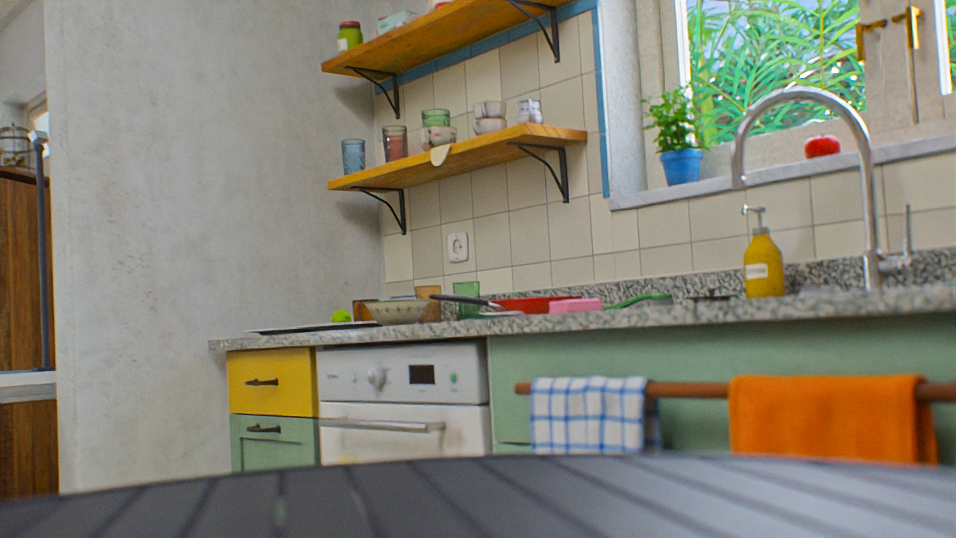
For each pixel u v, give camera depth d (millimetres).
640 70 2498
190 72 2801
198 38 2826
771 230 2051
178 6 2796
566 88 2506
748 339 1425
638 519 782
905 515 750
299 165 2999
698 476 983
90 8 2639
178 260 2731
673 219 2246
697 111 2311
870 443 1203
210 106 2831
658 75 2460
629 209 2346
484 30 2691
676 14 2442
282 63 2992
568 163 2501
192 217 2768
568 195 2501
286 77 2996
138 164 2683
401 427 1979
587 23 2450
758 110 1766
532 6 2498
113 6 2678
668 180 2291
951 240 1772
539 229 2584
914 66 1986
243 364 2637
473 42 2799
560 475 1040
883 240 1867
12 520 966
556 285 2536
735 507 811
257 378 2576
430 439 2006
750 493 872
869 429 1205
